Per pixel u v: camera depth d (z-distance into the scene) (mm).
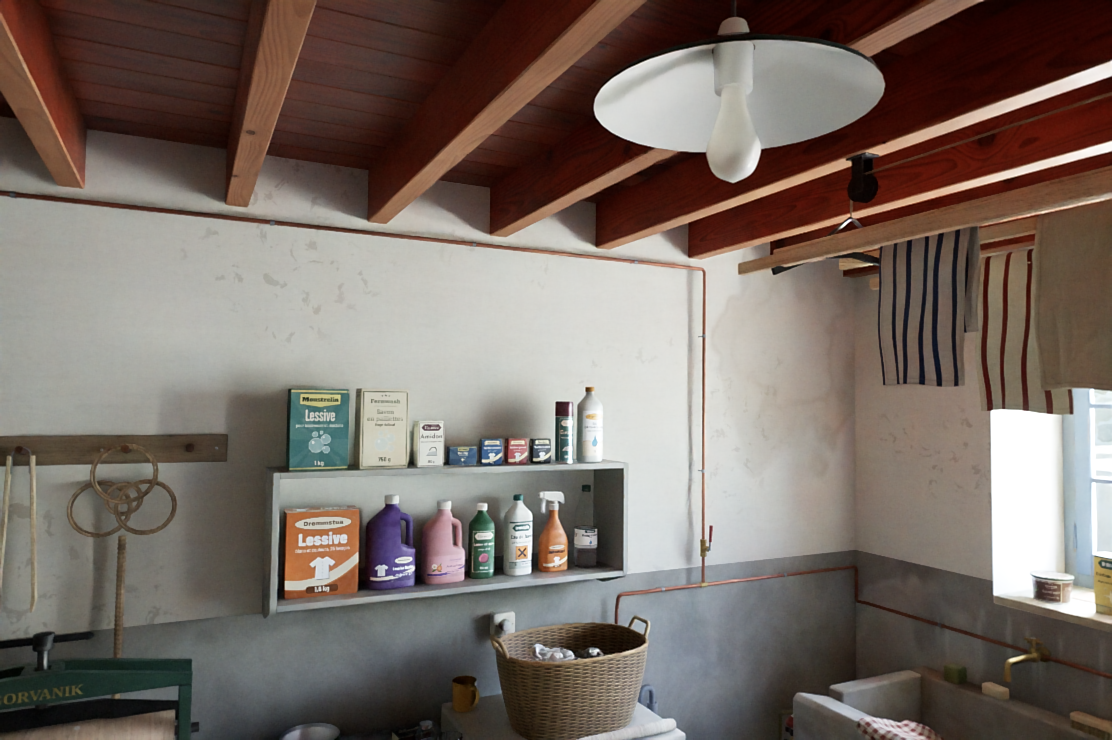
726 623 3075
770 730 3158
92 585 2108
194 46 1627
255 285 2322
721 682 3054
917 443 3136
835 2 1254
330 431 2244
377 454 2298
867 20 1194
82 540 2101
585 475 2809
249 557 2289
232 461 2277
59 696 1756
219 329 2273
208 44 1617
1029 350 1612
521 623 2676
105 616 2119
